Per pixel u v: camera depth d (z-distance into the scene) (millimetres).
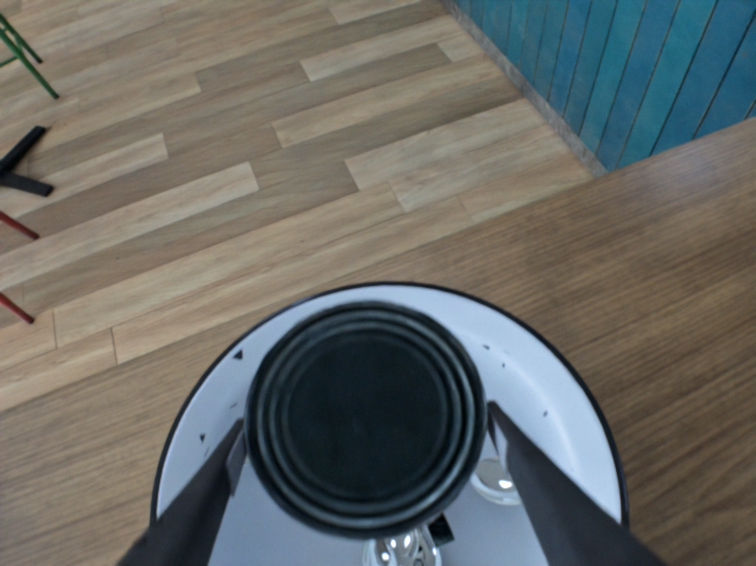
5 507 377
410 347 201
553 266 457
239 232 1825
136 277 1758
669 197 487
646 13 1292
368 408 192
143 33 2506
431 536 335
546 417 341
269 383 198
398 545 337
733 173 498
